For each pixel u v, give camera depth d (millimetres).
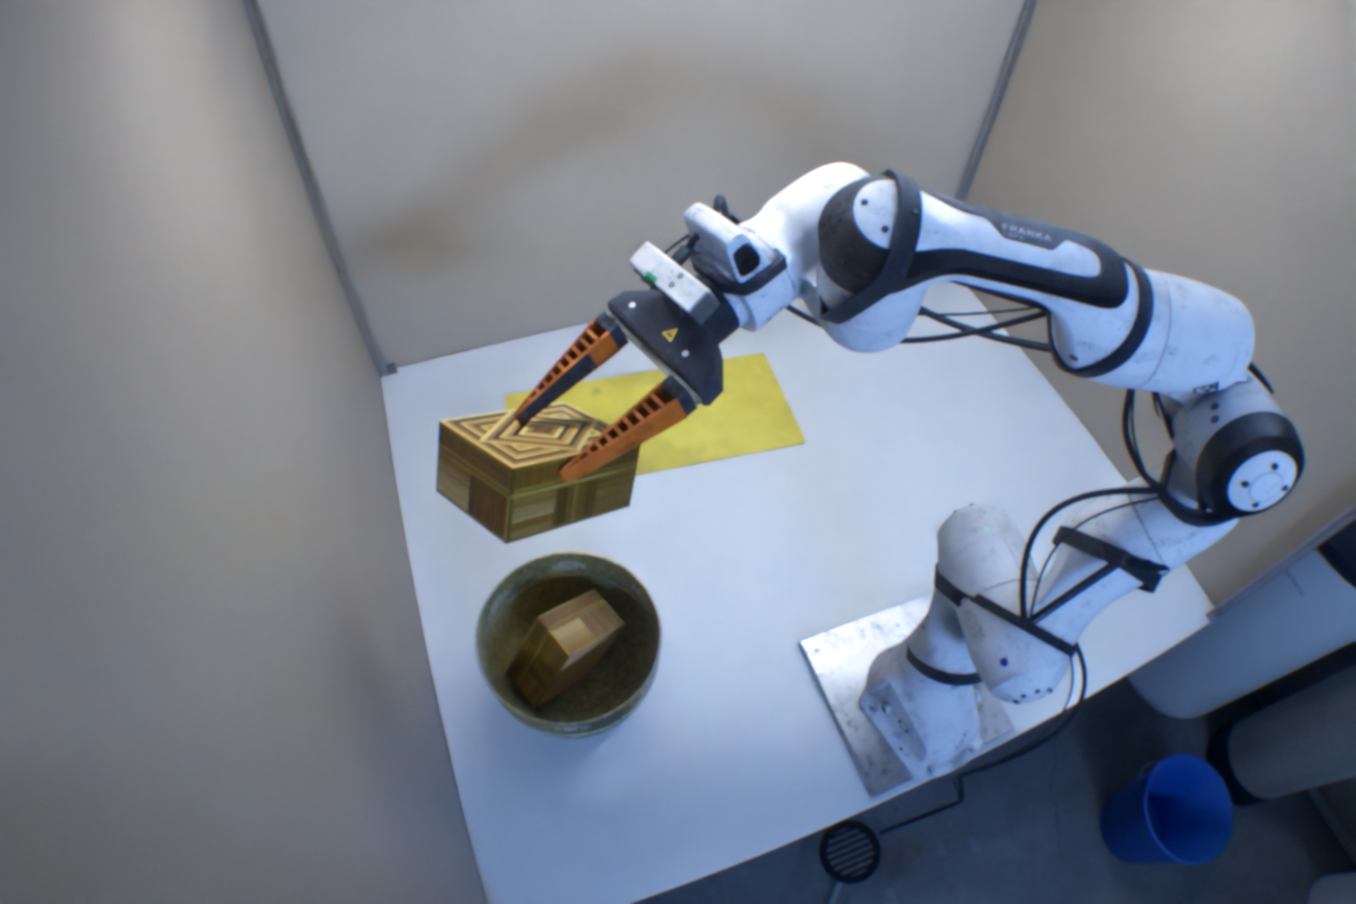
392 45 927
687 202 1365
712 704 1063
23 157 267
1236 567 1113
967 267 489
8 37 266
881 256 487
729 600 1167
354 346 1191
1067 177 1273
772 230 592
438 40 947
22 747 192
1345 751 1230
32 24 287
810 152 1360
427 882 647
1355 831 1498
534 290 1413
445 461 622
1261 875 1469
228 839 313
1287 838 1522
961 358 1528
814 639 1114
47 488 250
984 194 1520
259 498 528
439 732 986
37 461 246
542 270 1379
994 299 1600
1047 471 1352
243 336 581
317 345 888
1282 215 869
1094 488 1332
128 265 371
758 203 1427
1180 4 904
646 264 578
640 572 1191
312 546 642
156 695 295
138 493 333
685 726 1042
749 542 1234
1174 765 1484
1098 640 1137
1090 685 1088
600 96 1118
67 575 250
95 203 336
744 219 1451
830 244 508
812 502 1287
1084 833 1573
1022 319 648
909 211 478
